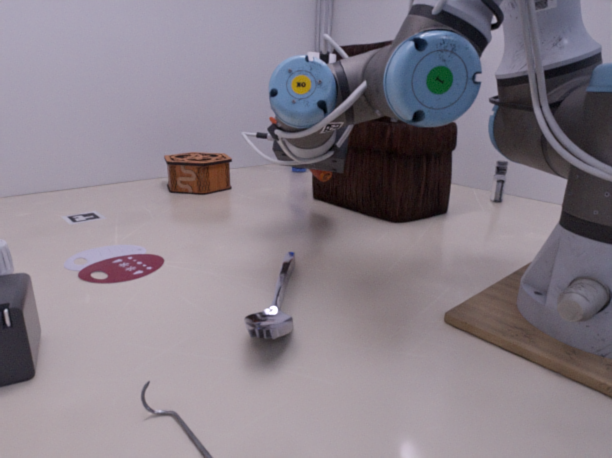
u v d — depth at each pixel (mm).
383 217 663
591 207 321
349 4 1045
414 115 307
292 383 299
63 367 310
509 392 295
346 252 535
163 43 861
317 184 762
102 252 516
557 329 337
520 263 514
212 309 394
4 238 556
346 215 688
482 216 699
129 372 306
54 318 373
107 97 818
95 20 772
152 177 916
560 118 356
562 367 310
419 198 657
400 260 514
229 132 1012
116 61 812
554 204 783
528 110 379
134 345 337
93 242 550
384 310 399
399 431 259
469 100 289
